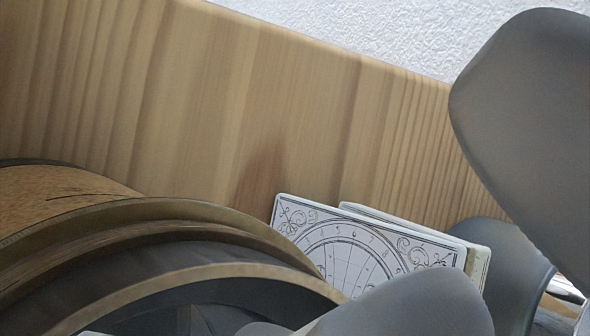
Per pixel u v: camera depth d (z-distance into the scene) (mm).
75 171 176
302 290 127
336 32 752
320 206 226
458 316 67
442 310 65
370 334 53
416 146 282
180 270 100
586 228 65
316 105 247
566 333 240
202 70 217
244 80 227
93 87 197
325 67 247
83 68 195
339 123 255
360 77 257
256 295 122
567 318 242
